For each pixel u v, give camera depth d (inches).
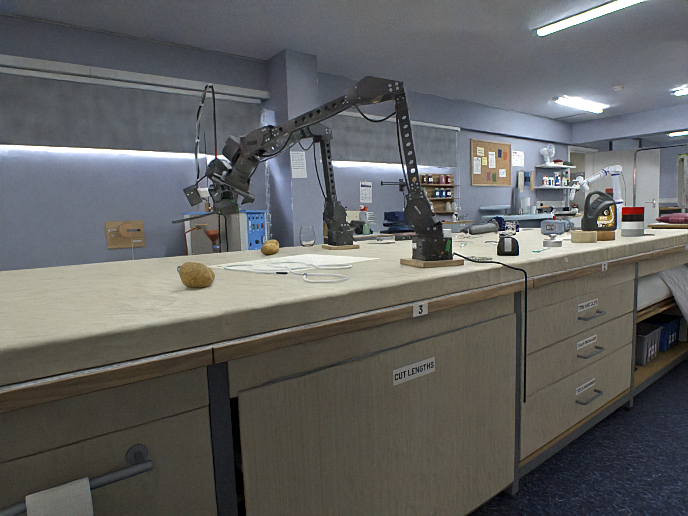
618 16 119.15
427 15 116.47
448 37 131.98
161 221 133.12
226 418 32.62
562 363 63.56
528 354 58.01
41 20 108.56
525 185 248.68
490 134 229.30
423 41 134.63
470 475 50.36
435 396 45.79
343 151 170.11
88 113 117.84
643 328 99.21
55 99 113.05
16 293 41.42
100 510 27.69
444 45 138.41
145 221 130.35
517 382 56.53
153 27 117.27
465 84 182.79
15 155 110.31
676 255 92.06
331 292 36.67
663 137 341.95
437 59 151.27
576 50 145.37
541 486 60.57
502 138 235.93
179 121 132.50
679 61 158.05
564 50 145.19
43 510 23.48
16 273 58.93
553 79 178.52
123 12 107.77
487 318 51.69
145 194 129.90
